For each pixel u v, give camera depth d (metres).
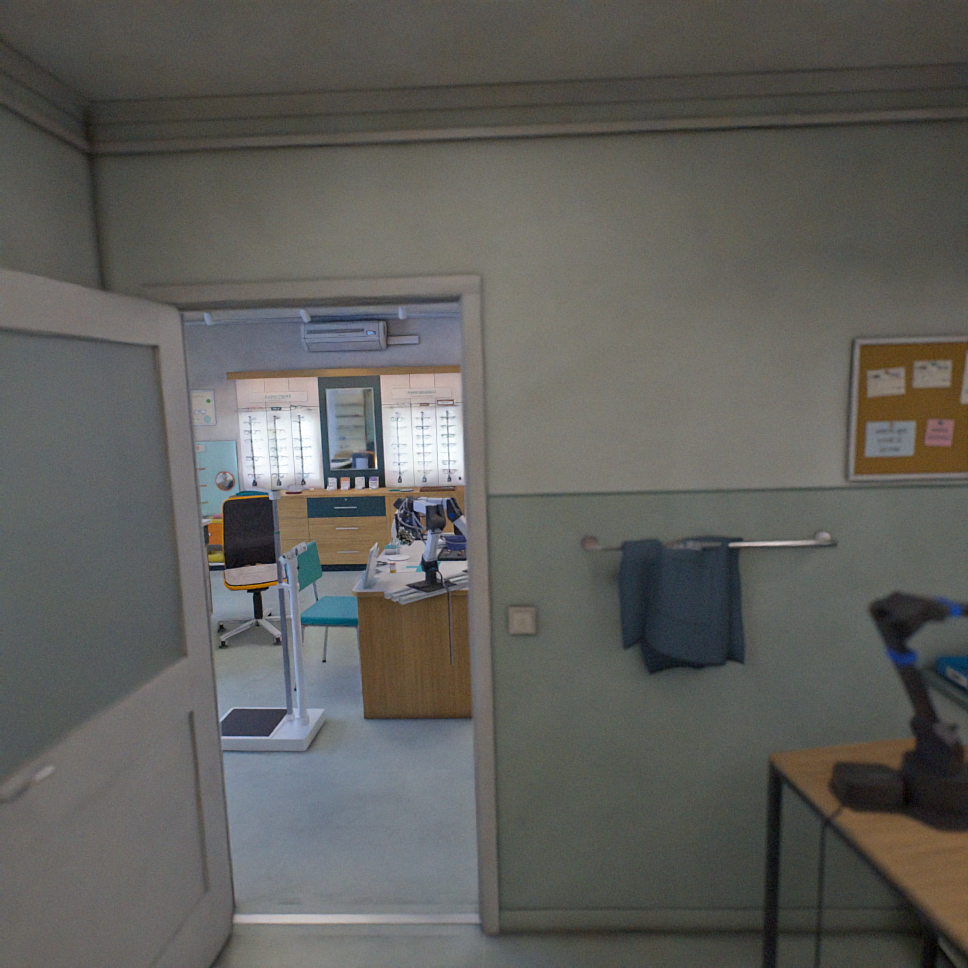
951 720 1.926
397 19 1.492
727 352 1.935
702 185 1.874
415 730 3.554
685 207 1.884
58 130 1.760
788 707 2.076
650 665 2.044
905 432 1.937
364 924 2.255
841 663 2.051
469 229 1.910
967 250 1.876
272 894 2.403
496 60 1.687
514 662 2.083
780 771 1.517
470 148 1.880
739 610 1.982
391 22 1.503
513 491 2.009
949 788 1.297
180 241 1.939
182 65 1.669
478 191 1.895
